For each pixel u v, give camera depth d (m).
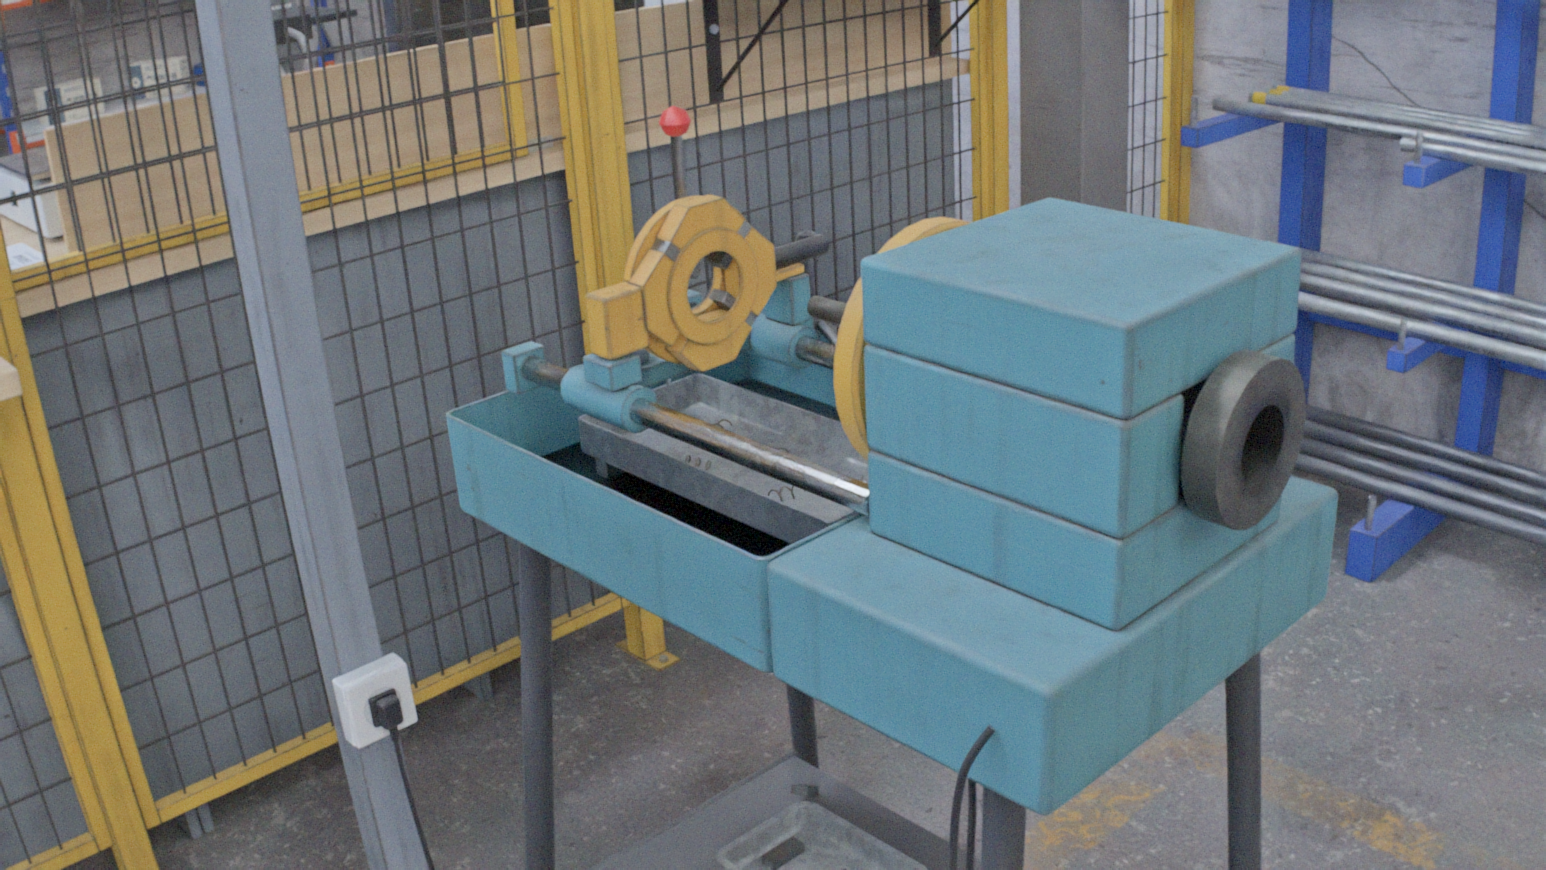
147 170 1.816
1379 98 3.056
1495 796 2.126
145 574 2.042
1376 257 3.188
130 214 1.892
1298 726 2.345
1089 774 1.067
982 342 1.065
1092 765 1.066
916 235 1.206
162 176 1.909
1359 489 3.119
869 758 2.350
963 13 2.656
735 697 2.534
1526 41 2.671
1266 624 1.215
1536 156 2.458
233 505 2.115
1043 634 1.066
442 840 2.204
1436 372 3.165
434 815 2.262
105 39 4.998
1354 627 2.609
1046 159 2.921
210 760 2.103
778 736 2.420
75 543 1.867
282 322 1.553
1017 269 1.085
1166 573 1.086
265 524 2.160
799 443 1.572
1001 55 2.882
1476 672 2.440
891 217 2.816
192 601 2.105
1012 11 3.711
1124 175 2.967
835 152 2.778
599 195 2.306
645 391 1.432
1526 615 2.595
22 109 4.856
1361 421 3.125
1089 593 1.066
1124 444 1.000
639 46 2.306
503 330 2.277
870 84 2.726
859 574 1.164
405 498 2.323
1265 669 2.507
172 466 2.031
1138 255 1.105
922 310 1.099
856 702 1.161
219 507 2.099
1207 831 2.122
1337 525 2.975
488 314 2.341
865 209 2.876
